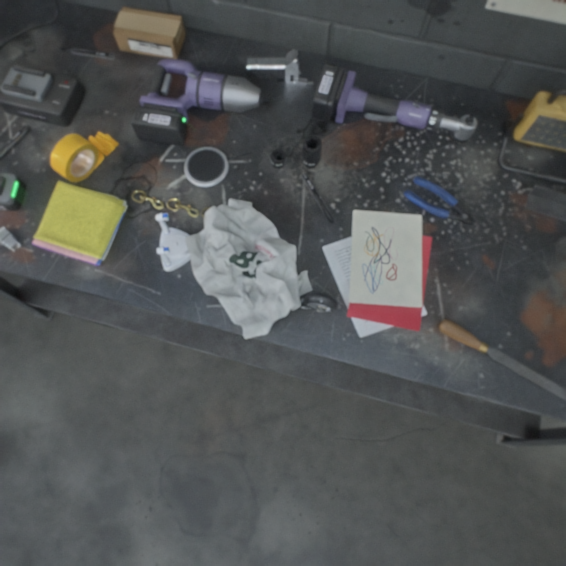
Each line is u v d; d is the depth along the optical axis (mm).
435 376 1028
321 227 1134
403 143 1198
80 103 1245
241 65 1274
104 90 1256
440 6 1068
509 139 1197
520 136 1118
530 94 1225
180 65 1208
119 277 1103
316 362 1740
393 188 1161
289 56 1186
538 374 1016
